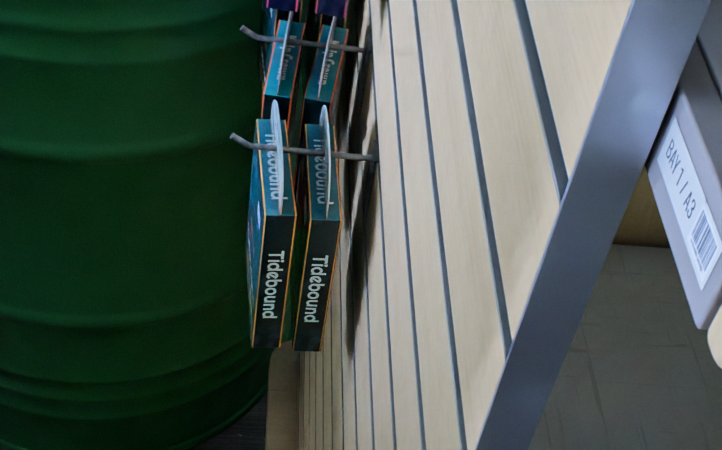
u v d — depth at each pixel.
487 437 0.419
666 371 0.761
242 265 1.409
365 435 0.764
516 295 0.384
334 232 0.805
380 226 0.768
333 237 0.808
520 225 0.386
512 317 0.387
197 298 1.386
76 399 1.454
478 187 0.459
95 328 1.352
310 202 0.807
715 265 0.277
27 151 1.152
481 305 0.437
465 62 0.522
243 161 1.277
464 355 0.461
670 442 0.717
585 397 0.735
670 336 0.786
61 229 1.239
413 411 0.576
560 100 0.348
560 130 0.345
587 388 0.741
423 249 0.583
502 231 0.411
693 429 0.728
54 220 1.229
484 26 0.471
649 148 0.321
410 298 0.617
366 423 0.763
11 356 1.409
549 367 0.391
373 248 0.799
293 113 0.978
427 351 0.549
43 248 1.261
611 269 0.827
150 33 1.078
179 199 1.252
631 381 0.750
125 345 1.395
